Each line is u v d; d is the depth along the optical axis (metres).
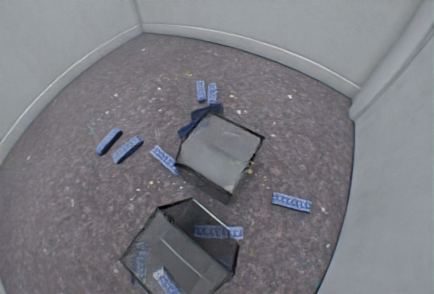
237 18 0.413
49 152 0.317
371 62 0.268
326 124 0.340
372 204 0.170
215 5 0.403
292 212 0.247
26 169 0.290
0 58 0.180
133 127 0.343
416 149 0.114
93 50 0.502
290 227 0.235
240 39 0.471
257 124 0.339
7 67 0.217
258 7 0.347
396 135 0.164
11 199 0.240
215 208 0.257
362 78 0.321
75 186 0.272
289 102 0.374
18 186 0.262
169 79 0.425
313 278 0.187
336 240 0.214
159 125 0.343
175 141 0.321
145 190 0.272
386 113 0.205
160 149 0.292
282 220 0.242
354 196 0.226
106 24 0.476
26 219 0.221
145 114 0.361
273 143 0.315
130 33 0.603
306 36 0.343
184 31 0.554
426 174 0.088
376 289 0.082
